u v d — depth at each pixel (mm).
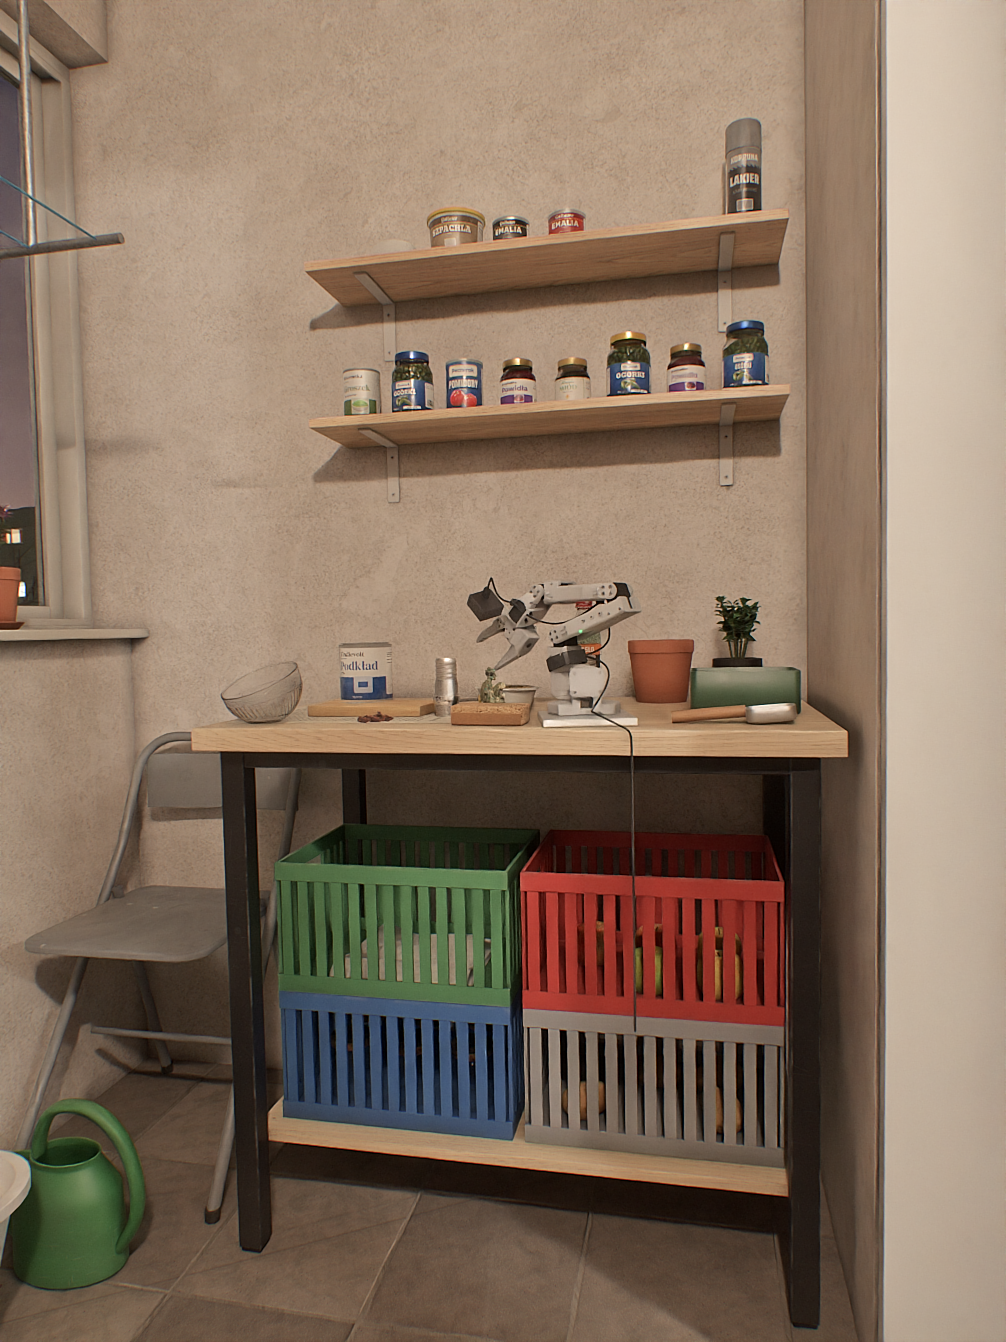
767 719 1244
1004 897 1003
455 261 1665
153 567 2021
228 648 1993
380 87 1850
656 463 1776
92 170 1998
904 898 1026
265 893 1782
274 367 1933
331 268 1687
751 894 1313
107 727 1958
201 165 1943
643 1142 1368
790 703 1275
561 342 1802
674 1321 1264
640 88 1742
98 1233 1355
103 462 2032
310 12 1873
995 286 971
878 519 1062
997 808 1000
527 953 1411
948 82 969
